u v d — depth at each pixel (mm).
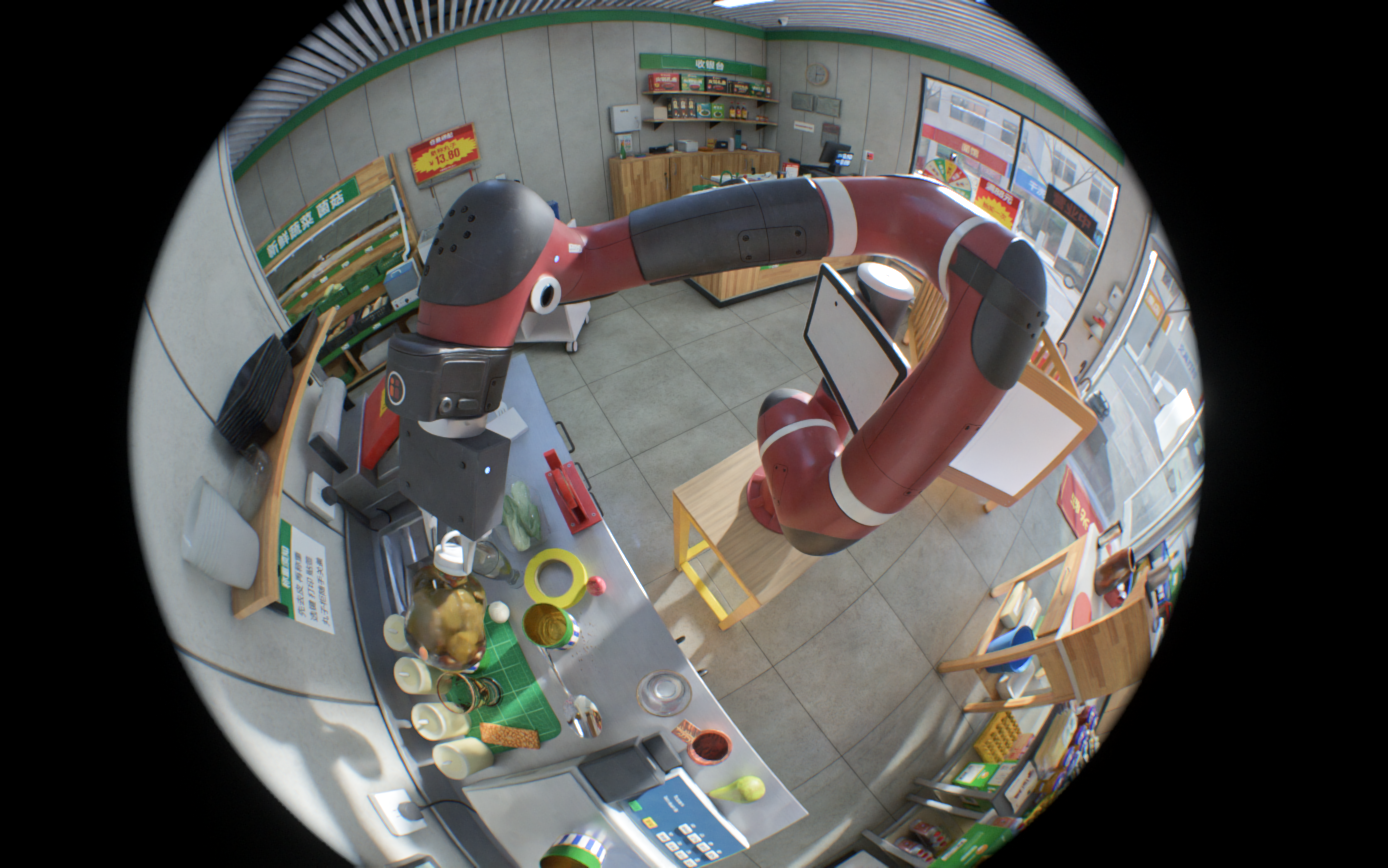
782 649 1216
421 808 186
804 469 469
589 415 1976
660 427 1912
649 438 1872
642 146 2799
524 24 1156
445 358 194
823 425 506
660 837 270
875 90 1624
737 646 1241
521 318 245
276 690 132
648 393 2060
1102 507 1209
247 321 309
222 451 215
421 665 423
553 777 315
